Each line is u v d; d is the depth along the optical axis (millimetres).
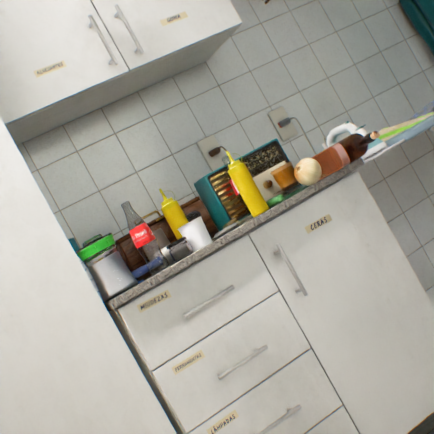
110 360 2135
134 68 2525
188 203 2554
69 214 2678
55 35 2443
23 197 2140
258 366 2299
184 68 2930
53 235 2149
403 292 2553
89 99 2590
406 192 3252
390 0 3451
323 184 2500
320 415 2342
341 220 2521
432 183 3315
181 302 2251
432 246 3243
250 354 2298
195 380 2216
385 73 3348
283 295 2382
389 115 3306
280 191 2741
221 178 2681
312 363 2369
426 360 2530
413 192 3266
